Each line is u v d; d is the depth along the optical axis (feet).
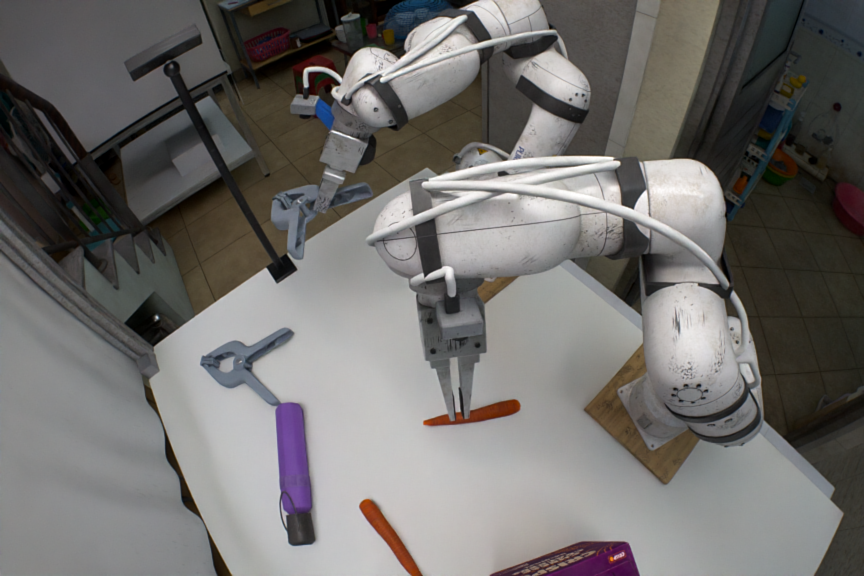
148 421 2.141
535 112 1.636
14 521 0.728
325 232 3.211
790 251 5.762
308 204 7.252
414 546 1.834
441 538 1.852
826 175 6.944
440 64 1.435
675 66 2.635
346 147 1.794
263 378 2.476
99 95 4.604
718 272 0.874
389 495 2.008
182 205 7.697
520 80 1.711
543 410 2.233
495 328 2.582
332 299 2.813
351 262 3.001
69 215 3.270
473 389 2.350
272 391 2.418
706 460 1.919
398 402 2.334
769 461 1.829
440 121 8.534
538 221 0.900
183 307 5.538
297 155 8.254
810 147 6.993
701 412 0.990
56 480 1.054
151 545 1.373
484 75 4.901
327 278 2.929
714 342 0.895
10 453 0.903
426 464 2.102
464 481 2.030
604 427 2.107
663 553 1.656
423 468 2.089
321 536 1.879
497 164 0.962
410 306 2.732
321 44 12.271
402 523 1.912
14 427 1.000
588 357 2.402
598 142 4.085
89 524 1.079
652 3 2.422
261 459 2.151
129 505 1.405
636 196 0.918
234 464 2.132
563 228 0.908
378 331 2.634
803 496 1.644
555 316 2.597
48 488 0.972
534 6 1.492
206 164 7.199
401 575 1.743
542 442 2.121
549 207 0.901
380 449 2.169
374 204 3.358
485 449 2.129
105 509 1.222
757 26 2.122
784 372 4.525
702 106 2.736
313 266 3.008
